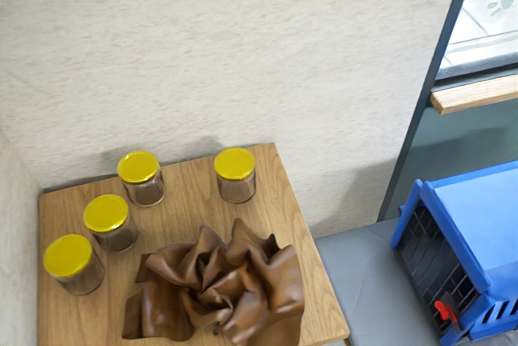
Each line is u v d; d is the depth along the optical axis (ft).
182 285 2.242
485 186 2.936
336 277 3.649
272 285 2.233
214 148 3.066
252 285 2.246
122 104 2.575
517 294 2.715
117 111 2.604
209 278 2.243
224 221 2.656
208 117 2.830
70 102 2.471
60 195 2.796
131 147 2.854
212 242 2.407
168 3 2.181
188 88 2.612
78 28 2.158
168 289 2.367
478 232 2.738
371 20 2.584
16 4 1.997
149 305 2.211
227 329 2.125
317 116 3.093
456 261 3.695
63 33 2.158
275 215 2.671
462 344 3.314
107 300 2.386
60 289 2.429
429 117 3.649
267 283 2.275
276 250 2.451
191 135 2.913
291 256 2.332
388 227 3.910
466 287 3.561
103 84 2.438
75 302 2.384
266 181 2.820
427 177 4.385
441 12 2.675
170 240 2.590
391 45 2.771
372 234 3.873
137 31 2.251
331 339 2.257
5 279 2.110
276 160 2.917
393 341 3.339
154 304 2.242
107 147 2.799
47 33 2.137
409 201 3.258
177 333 2.258
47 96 2.403
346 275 3.657
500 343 3.312
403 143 3.765
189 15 2.259
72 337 2.275
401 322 3.421
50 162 2.770
